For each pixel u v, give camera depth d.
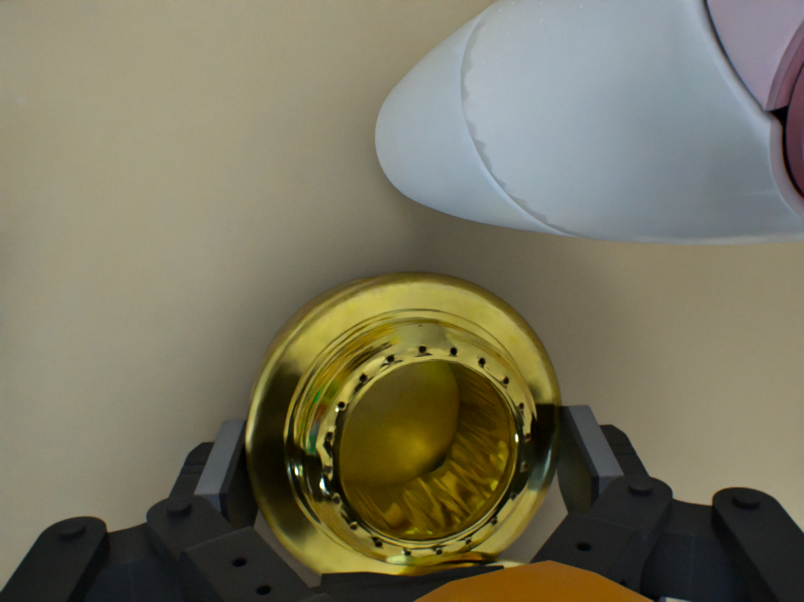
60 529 0.161
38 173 0.200
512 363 0.196
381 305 0.196
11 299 0.202
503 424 0.203
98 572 0.159
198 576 0.144
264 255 0.216
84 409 0.208
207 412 0.216
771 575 0.143
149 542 0.168
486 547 0.210
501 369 0.192
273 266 0.217
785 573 0.144
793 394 0.262
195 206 0.210
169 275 0.210
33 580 0.149
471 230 0.230
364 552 0.191
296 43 0.213
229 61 0.209
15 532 0.207
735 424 0.258
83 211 0.204
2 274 0.200
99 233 0.205
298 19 0.212
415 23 0.220
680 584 0.167
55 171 0.201
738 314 0.254
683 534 0.164
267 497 0.194
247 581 0.139
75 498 0.210
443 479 0.222
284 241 0.217
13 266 0.201
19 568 0.153
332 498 0.184
